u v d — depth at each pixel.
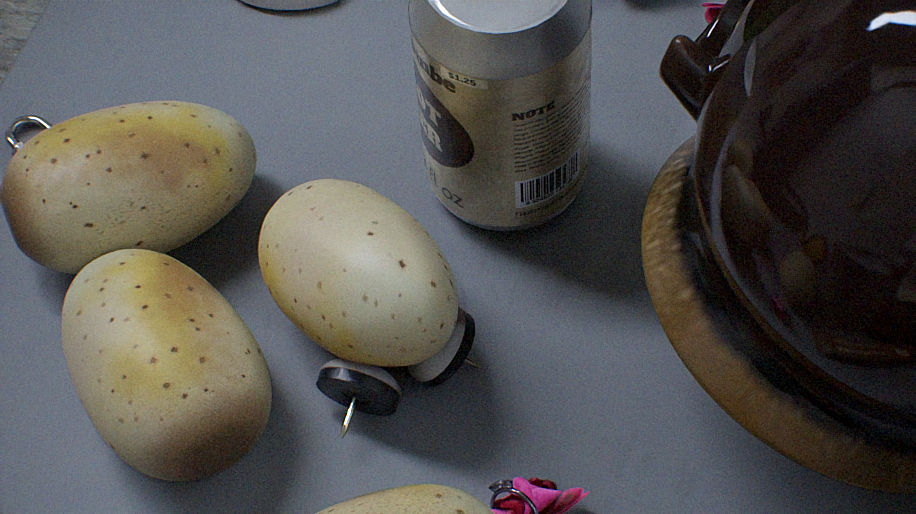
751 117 0.565
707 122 0.596
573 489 0.656
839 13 0.543
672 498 0.662
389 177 0.745
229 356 0.642
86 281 0.666
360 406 0.680
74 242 0.682
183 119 0.700
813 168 0.544
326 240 0.641
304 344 0.703
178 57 0.783
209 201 0.699
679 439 0.675
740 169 0.570
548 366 0.694
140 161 0.685
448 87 0.650
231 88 0.773
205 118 0.706
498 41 0.629
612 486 0.665
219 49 0.785
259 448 0.679
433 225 0.731
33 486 0.674
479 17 0.634
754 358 0.612
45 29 0.795
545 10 0.634
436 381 0.676
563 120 0.671
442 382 0.676
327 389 0.674
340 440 0.680
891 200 0.529
